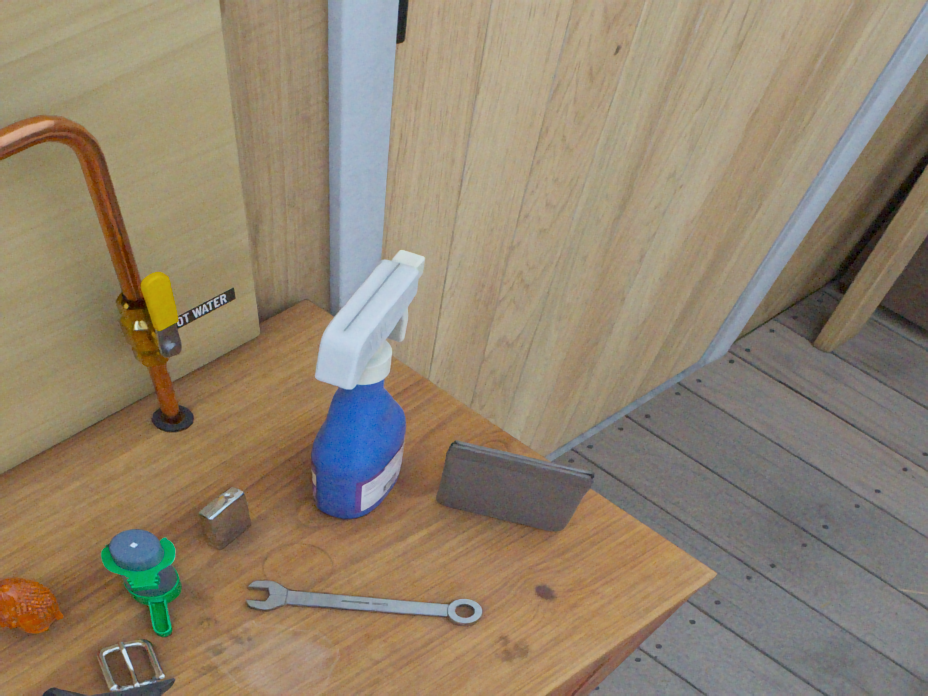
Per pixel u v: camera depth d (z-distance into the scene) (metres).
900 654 1.558
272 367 0.785
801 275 1.705
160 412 0.761
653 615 0.703
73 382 0.699
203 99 0.558
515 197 0.905
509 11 0.689
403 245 0.858
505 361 1.220
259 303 0.797
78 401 0.721
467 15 0.667
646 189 1.057
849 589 1.602
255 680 0.678
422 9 0.637
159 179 0.588
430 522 0.730
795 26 0.957
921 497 1.674
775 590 1.599
